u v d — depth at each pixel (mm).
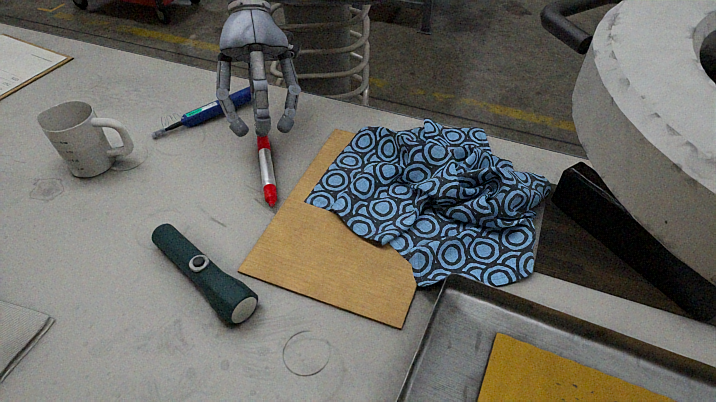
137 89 832
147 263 571
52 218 622
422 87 2458
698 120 141
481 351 491
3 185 665
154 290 545
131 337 504
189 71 872
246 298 496
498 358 480
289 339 502
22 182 669
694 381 466
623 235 555
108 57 910
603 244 588
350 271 557
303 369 480
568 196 606
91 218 622
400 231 583
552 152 711
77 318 519
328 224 607
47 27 2954
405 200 624
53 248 587
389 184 651
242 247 588
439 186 592
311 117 772
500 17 3014
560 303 531
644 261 543
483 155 655
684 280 507
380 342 500
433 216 610
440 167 626
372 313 518
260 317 521
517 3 3159
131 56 911
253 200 643
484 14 3043
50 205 638
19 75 858
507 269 556
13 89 829
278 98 810
